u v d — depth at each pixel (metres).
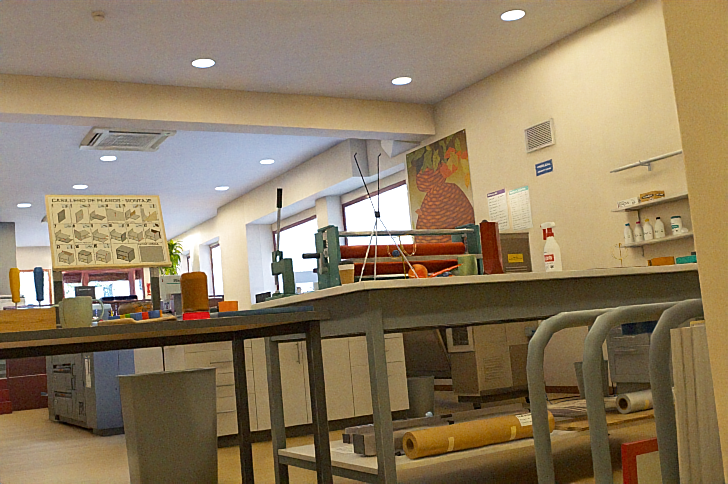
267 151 11.087
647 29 6.759
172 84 7.965
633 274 3.669
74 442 7.150
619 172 7.066
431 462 3.087
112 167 11.198
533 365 1.066
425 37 7.304
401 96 9.068
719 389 0.579
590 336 0.989
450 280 3.123
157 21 6.419
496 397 6.729
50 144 9.732
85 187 12.313
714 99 0.576
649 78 6.756
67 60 7.070
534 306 3.372
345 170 10.854
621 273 3.573
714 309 0.581
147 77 7.697
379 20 6.813
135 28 6.516
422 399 6.723
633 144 6.923
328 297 3.287
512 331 6.854
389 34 7.153
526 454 4.357
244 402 3.322
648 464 1.015
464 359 6.768
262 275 14.040
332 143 10.964
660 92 6.662
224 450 5.686
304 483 4.079
